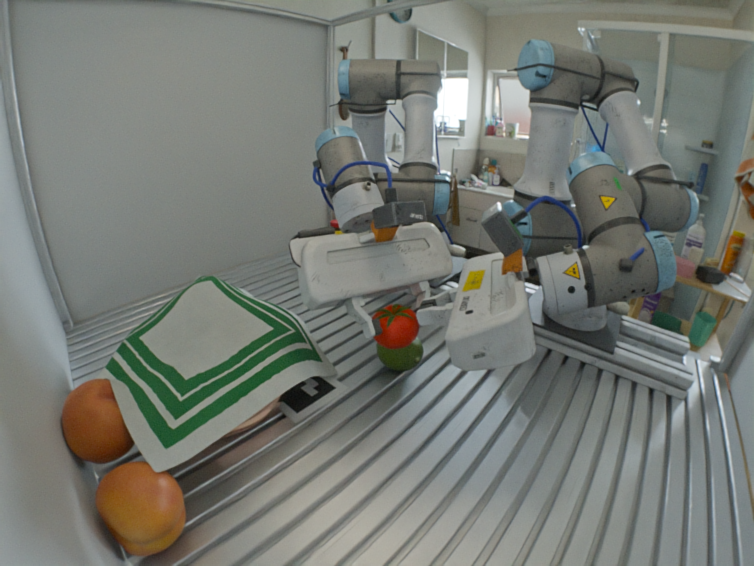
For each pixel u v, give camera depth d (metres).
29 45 0.361
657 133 1.299
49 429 0.210
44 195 0.468
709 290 1.001
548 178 0.431
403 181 0.499
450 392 0.458
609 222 0.289
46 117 0.429
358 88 0.527
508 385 0.467
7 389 0.157
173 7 0.523
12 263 0.275
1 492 0.096
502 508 0.291
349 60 0.516
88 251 0.565
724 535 0.205
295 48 0.776
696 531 0.219
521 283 0.296
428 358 0.549
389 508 0.298
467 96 2.541
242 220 0.837
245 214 0.838
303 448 0.368
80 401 0.251
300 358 0.415
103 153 0.535
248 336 0.423
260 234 0.891
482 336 0.267
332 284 0.364
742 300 0.910
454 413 0.436
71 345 0.499
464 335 0.271
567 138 0.406
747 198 1.032
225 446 0.358
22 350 0.222
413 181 0.497
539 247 0.461
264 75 0.744
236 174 0.784
